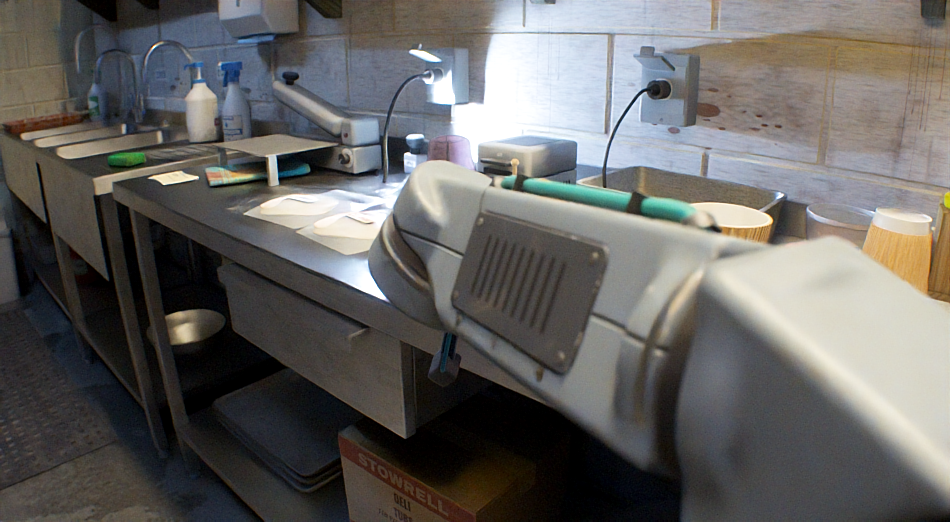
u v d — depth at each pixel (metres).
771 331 0.123
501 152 1.036
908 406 0.103
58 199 1.840
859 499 0.104
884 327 0.125
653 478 1.296
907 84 0.800
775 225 0.911
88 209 1.551
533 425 1.222
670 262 0.166
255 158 1.622
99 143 2.143
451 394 0.832
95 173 1.494
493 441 1.171
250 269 0.950
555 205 0.225
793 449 0.119
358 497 1.211
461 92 1.352
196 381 1.832
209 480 1.674
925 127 0.798
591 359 0.186
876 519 0.101
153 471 1.688
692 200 1.016
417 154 1.382
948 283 0.689
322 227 0.932
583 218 0.208
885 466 0.099
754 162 0.996
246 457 1.489
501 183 0.293
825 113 0.899
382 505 1.159
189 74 2.174
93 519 1.462
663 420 0.153
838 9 0.839
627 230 0.187
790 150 0.949
